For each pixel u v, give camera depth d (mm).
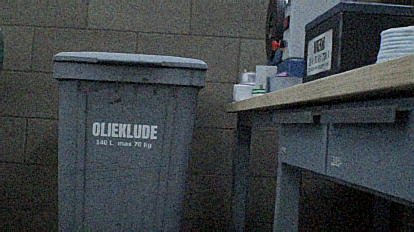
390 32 974
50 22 3095
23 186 3054
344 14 1422
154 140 2496
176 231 2508
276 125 1976
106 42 3099
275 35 2584
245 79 2691
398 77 830
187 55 3109
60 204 2495
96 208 2483
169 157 2491
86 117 2489
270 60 2694
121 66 2481
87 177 2485
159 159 2495
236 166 2863
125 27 3106
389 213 2876
